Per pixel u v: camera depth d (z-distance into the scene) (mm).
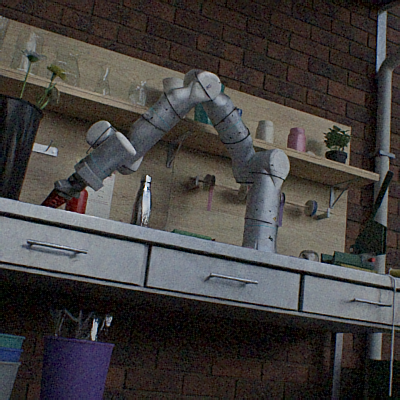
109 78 2591
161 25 2774
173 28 2800
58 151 2437
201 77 2220
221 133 2388
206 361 2578
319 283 2176
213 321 2626
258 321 2586
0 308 2255
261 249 2291
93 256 1834
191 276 1963
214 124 2383
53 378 1884
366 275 2237
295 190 2909
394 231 3176
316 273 2144
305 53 3120
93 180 2092
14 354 1859
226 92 2837
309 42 3143
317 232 2921
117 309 2449
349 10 3322
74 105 2372
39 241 1730
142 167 2585
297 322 2431
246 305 2054
